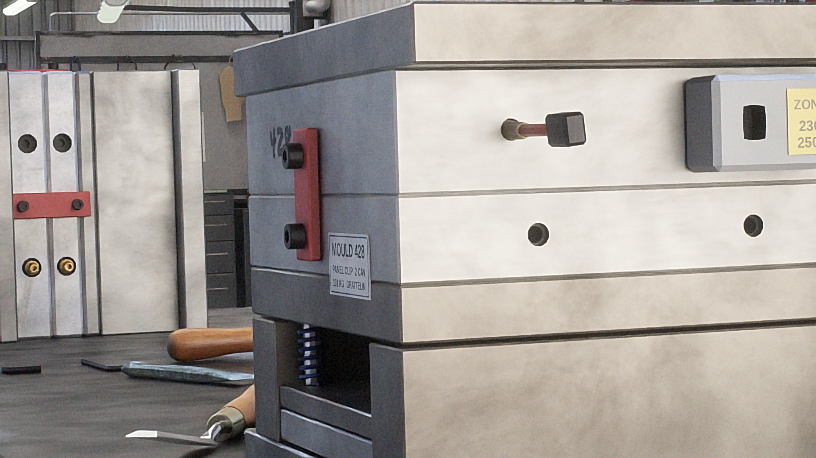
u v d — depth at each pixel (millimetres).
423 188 852
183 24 19635
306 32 965
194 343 1803
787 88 880
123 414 1416
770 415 914
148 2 21167
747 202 908
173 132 2181
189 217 2162
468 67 860
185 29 19568
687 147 893
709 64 895
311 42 958
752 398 910
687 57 867
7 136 2091
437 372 856
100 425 1356
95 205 2153
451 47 829
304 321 986
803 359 920
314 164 950
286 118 1004
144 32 11431
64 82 2136
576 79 876
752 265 909
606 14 853
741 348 908
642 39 860
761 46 880
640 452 891
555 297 875
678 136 895
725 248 904
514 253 868
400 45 837
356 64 894
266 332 1054
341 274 923
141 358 1863
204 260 2168
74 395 1554
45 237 2132
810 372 921
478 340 885
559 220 875
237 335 1818
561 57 846
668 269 894
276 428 1042
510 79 865
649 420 892
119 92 2157
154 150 2172
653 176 891
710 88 870
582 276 881
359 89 891
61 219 2138
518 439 870
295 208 972
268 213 1041
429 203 853
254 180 1066
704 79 878
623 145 885
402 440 852
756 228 914
